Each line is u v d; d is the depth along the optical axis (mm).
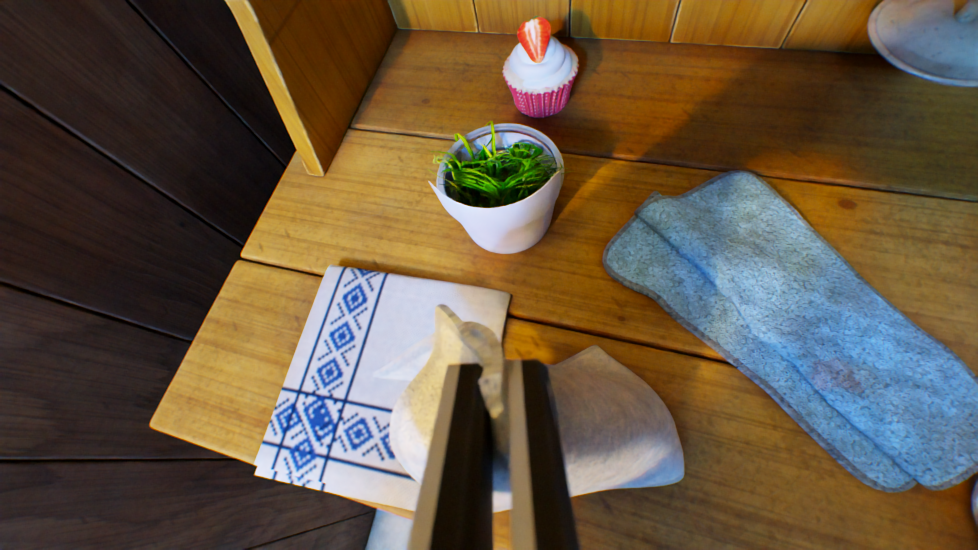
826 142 347
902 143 337
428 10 454
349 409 300
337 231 381
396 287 336
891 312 275
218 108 465
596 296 321
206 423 324
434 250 358
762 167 346
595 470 153
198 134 446
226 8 455
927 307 284
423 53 465
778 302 287
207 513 534
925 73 257
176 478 482
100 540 409
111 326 391
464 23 457
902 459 237
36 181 322
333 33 386
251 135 514
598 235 342
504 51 447
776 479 256
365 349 318
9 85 299
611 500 265
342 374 311
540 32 346
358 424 294
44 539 362
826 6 351
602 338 308
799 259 301
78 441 377
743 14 374
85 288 365
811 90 371
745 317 285
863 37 365
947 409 240
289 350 339
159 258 425
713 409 277
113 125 368
